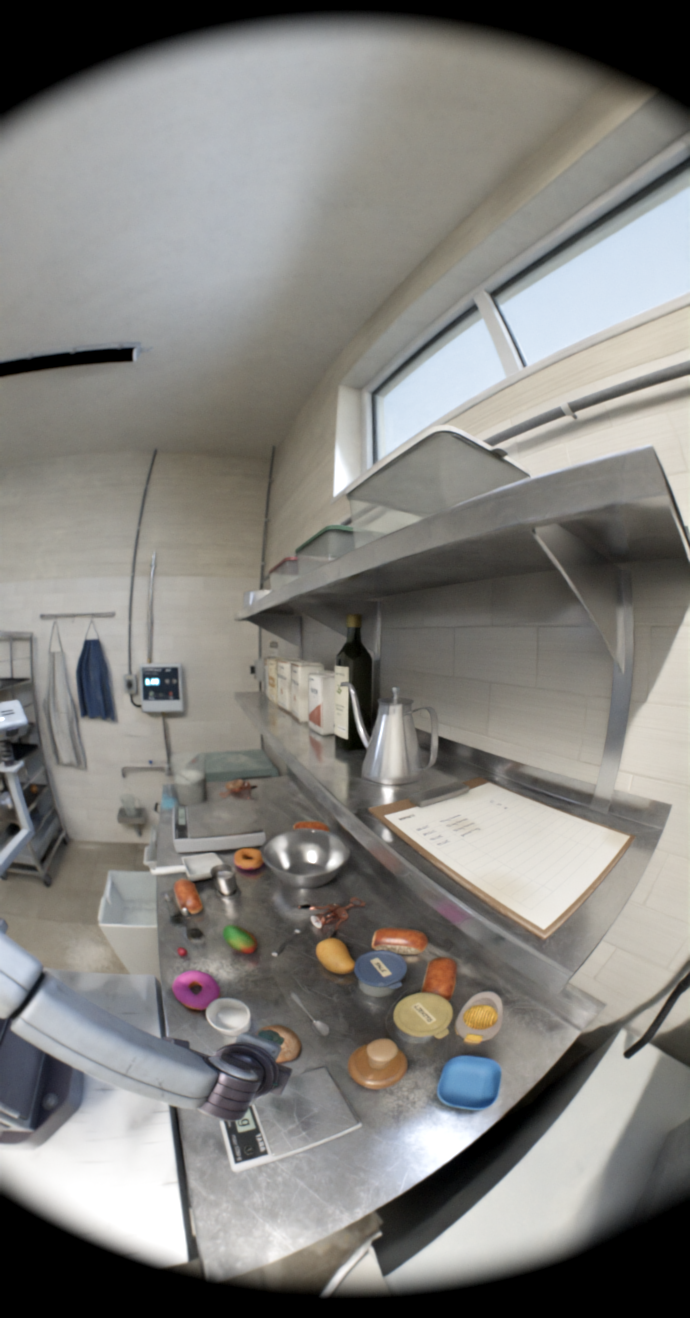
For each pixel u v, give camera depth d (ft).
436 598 2.324
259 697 4.492
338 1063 0.735
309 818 4.096
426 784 1.754
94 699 5.807
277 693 3.925
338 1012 1.157
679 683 0.853
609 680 1.191
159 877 2.351
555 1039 0.625
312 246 1.552
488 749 1.879
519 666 1.696
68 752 5.420
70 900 3.369
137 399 4.002
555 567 1.397
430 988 1.250
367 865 3.043
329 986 1.402
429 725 2.398
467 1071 0.586
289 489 5.746
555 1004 0.849
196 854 2.922
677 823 0.745
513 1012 0.950
